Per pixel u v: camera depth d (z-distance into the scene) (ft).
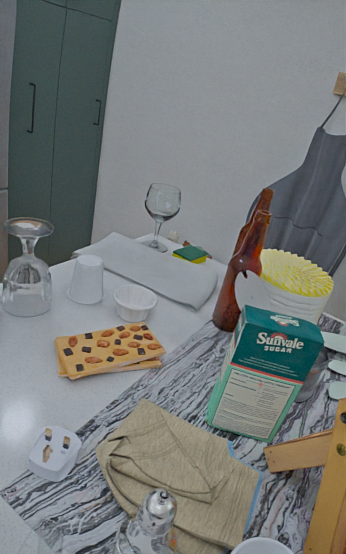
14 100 5.450
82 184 7.409
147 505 0.882
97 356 1.720
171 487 1.207
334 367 2.082
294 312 2.199
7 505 1.123
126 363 1.735
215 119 5.892
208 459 1.372
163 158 6.661
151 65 6.241
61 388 1.601
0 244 5.900
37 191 6.575
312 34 4.716
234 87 5.566
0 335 1.809
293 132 5.285
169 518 0.872
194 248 3.080
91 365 1.663
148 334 1.917
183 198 6.668
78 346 1.755
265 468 1.450
